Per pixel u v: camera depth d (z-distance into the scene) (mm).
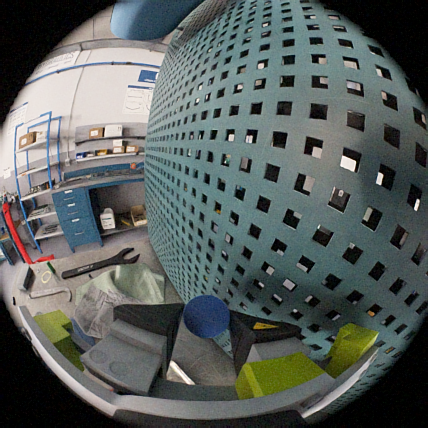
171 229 225
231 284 120
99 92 793
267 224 81
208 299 77
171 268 290
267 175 97
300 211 63
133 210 1822
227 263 119
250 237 93
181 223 184
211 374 128
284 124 58
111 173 1321
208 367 143
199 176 130
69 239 939
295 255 68
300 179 78
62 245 999
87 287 205
